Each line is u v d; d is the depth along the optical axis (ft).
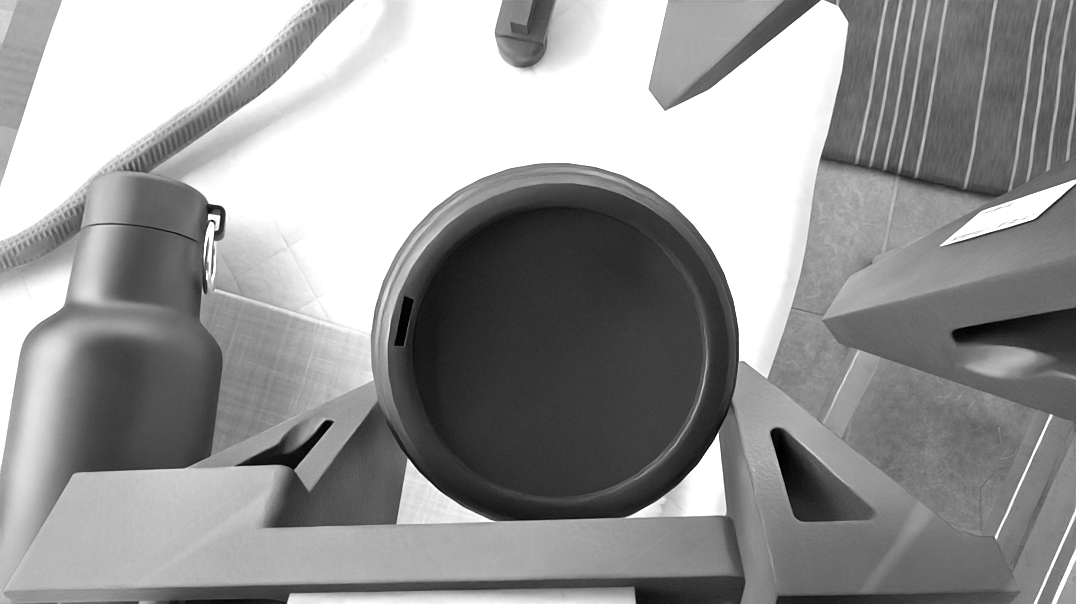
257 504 0.278
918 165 4.006
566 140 1.111
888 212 4.013
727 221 1.081
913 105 4.063
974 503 3.802
